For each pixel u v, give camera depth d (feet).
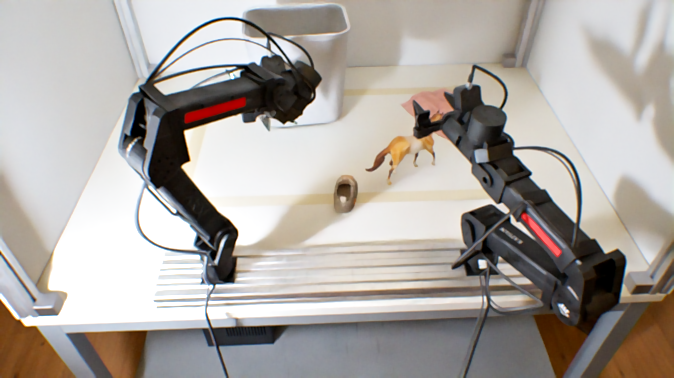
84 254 3.806
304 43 4.346
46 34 3.836
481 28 5.595
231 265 3.440
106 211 4.143
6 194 3.296
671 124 3.390
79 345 3.798
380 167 4.521
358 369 5.279
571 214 4.067
